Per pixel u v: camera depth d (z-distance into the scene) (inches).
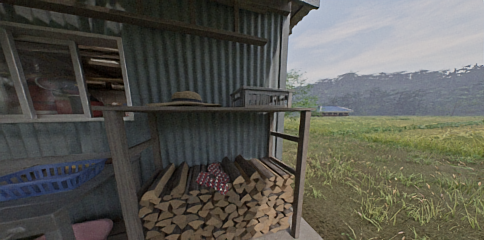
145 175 33.39
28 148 25.94
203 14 31.09
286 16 37.25
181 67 31.87
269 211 28.67
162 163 34.13
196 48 31.89
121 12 23.70
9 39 23.53
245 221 27.67
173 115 32.91
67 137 27.41
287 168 32.67
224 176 27.89
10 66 23.95
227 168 30.63
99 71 97.87
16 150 25.60
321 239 30.85
